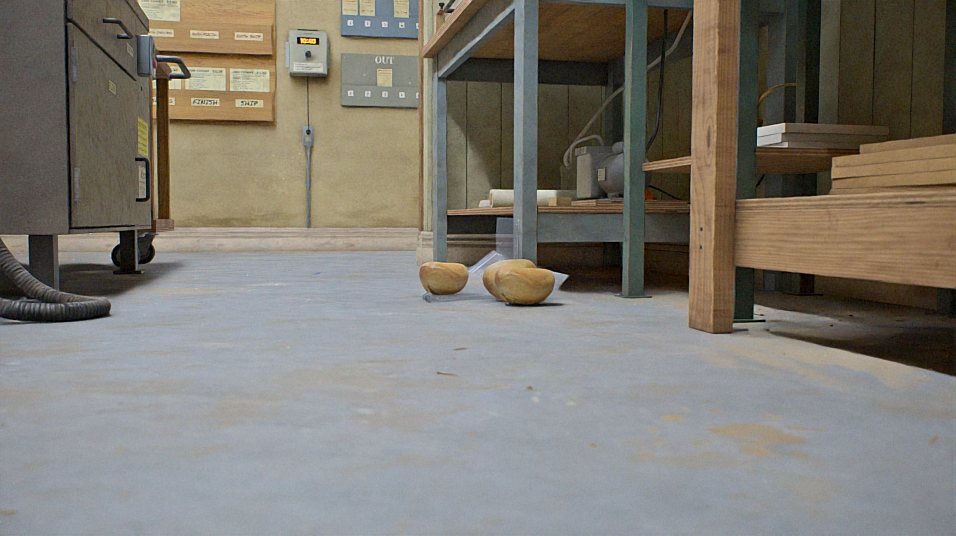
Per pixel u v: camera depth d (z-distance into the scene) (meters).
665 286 2.558
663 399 0.942
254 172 5.213
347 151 5.314
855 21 2.217
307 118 5.257
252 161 5.208
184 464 0.686
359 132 5.322
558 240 2.254
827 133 1.783
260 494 0.612
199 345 1.327
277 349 1.295
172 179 5.125
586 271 3.296
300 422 0.830
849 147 1.794
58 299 1.786
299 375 1.080
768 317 1.747
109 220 2.302
